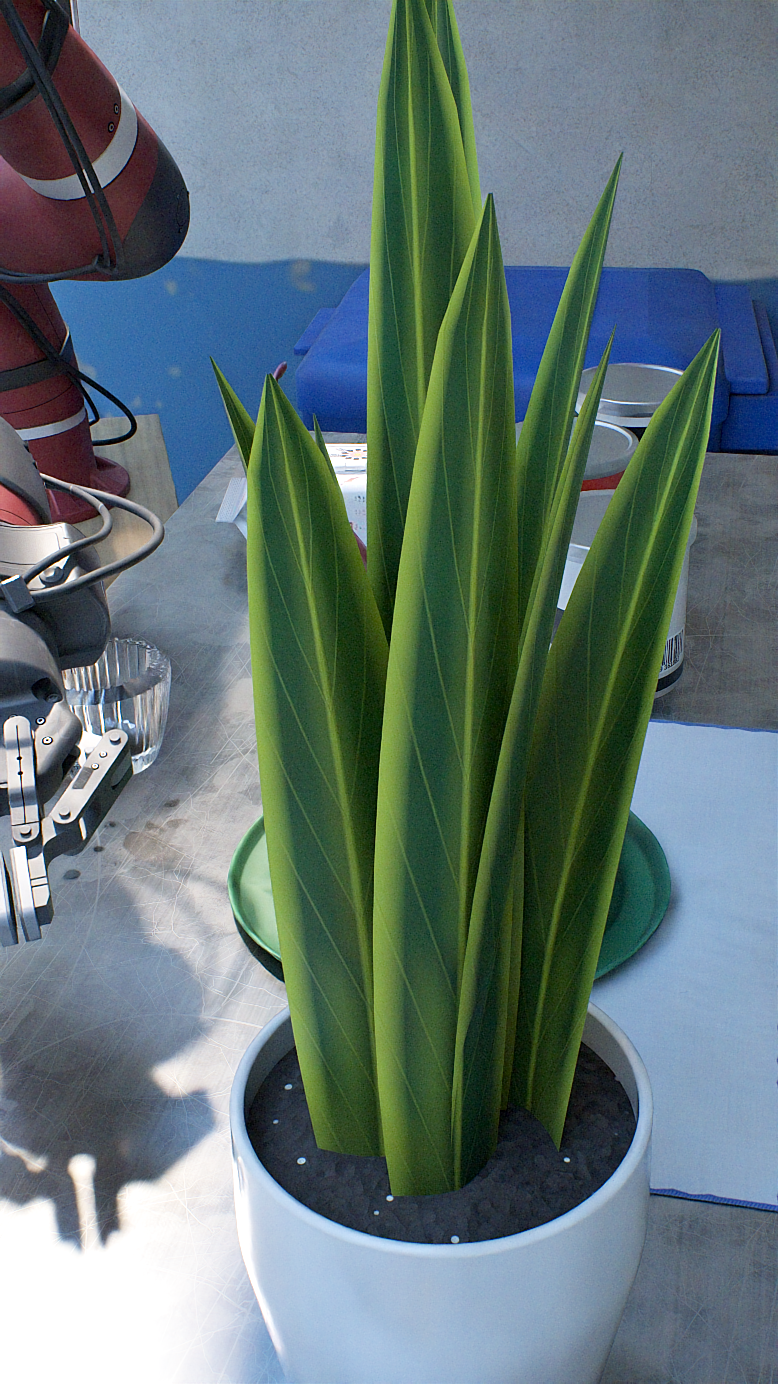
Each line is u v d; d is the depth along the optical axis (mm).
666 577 453
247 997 806
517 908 511
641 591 463
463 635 405
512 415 379
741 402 1714
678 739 1024
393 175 382
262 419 394
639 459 448
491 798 438
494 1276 494
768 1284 641
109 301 2323
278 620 429
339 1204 524
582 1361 538
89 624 809
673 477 447
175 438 2405
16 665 743
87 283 2317
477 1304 498
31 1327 629
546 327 1783
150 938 851
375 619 439
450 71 448
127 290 2309
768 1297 635
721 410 1691
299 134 2151
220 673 1119
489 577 400
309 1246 505
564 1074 530
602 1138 550
